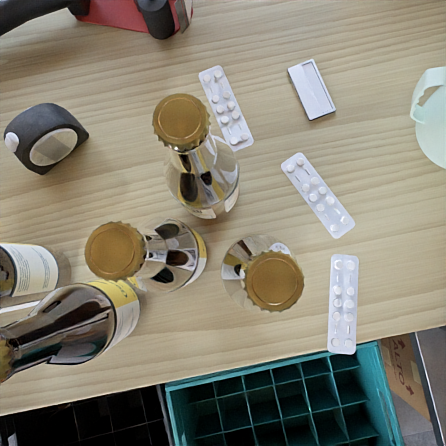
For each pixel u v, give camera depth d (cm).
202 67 43.7
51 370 39.8
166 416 87.7
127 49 44.2
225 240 41.1
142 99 43.3
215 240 41.1
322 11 44.2
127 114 43.2
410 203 41.1
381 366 68.0
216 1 44.7
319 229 41.0
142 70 43.8
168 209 41.6
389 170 41.6
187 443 73.0
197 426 84.8
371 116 42.4
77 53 44.3
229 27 44.2
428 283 40.0
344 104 42.7
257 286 18.0
